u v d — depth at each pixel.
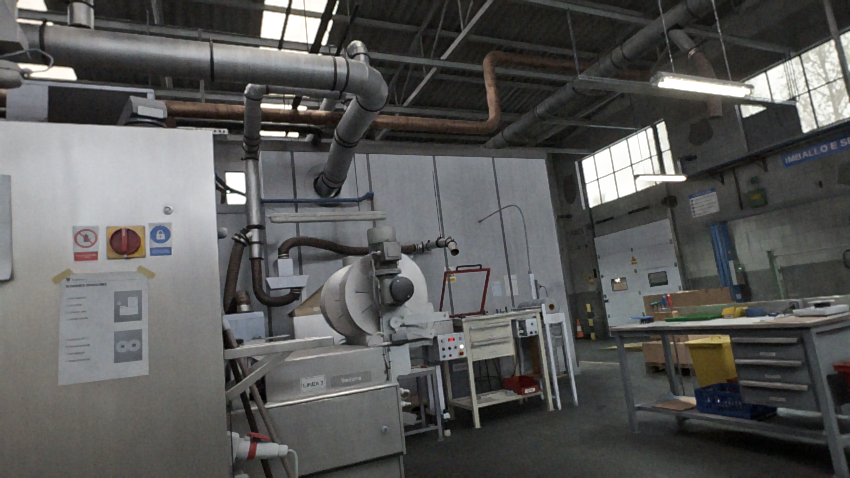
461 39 7.048
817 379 2.767
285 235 6.003
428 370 4.538
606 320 12.805
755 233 9.294
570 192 13.964
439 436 4.462
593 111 12.859
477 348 4.951
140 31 5.844
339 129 5.141
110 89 4.387
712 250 10.103
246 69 3.653
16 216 1.332
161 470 1.357
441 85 10.423
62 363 1.311
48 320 1.317
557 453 3.701
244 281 5.715
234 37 6.304
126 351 1.374
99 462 1.305
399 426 1.971
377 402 1.953
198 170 1.541
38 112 4.135
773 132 9.010
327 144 6.429
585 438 4.005
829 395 2.744
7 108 4.052
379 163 6.693
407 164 6.864
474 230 7.105
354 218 5.326
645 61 10.748
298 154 6.259
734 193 9.631
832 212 8.135
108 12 7.152
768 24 8.922
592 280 13.121
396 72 9.433
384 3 7.869
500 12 8.531
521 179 7.620
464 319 4.918
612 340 11.943
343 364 2.014
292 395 1.912
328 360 1.992
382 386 1.971
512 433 4.426
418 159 6.950
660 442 3.675
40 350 1.299
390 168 6.746
